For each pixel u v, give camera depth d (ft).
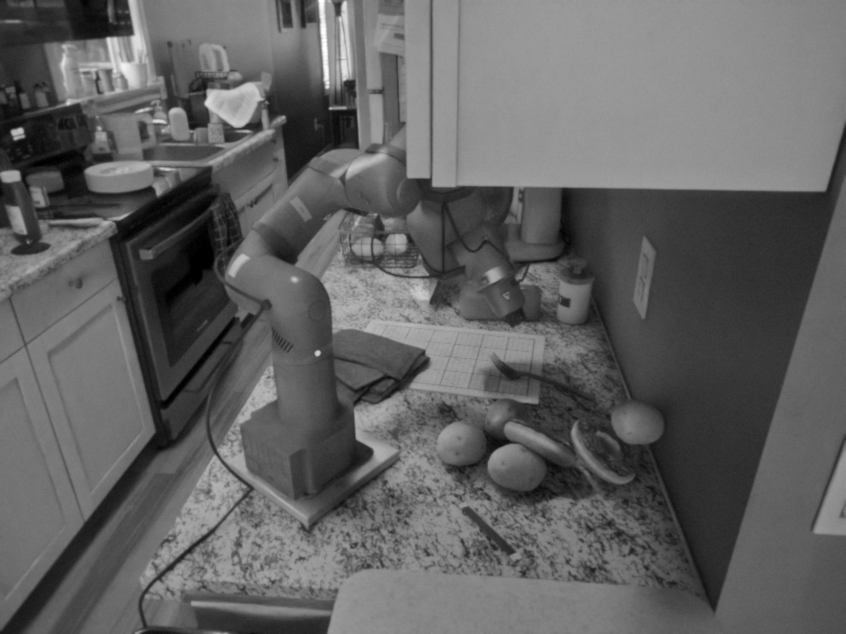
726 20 1.415
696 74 1.469
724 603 2.156
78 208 6.756
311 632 2.416
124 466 6.866
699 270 2.445
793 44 1.424
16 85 7.467
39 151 7.539
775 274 1.825
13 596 5.242
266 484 2.732
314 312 2.453
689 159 1.556
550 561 2.403
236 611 2.399
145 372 7.178
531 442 2.684
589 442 2.721
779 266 1.802
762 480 1.912
